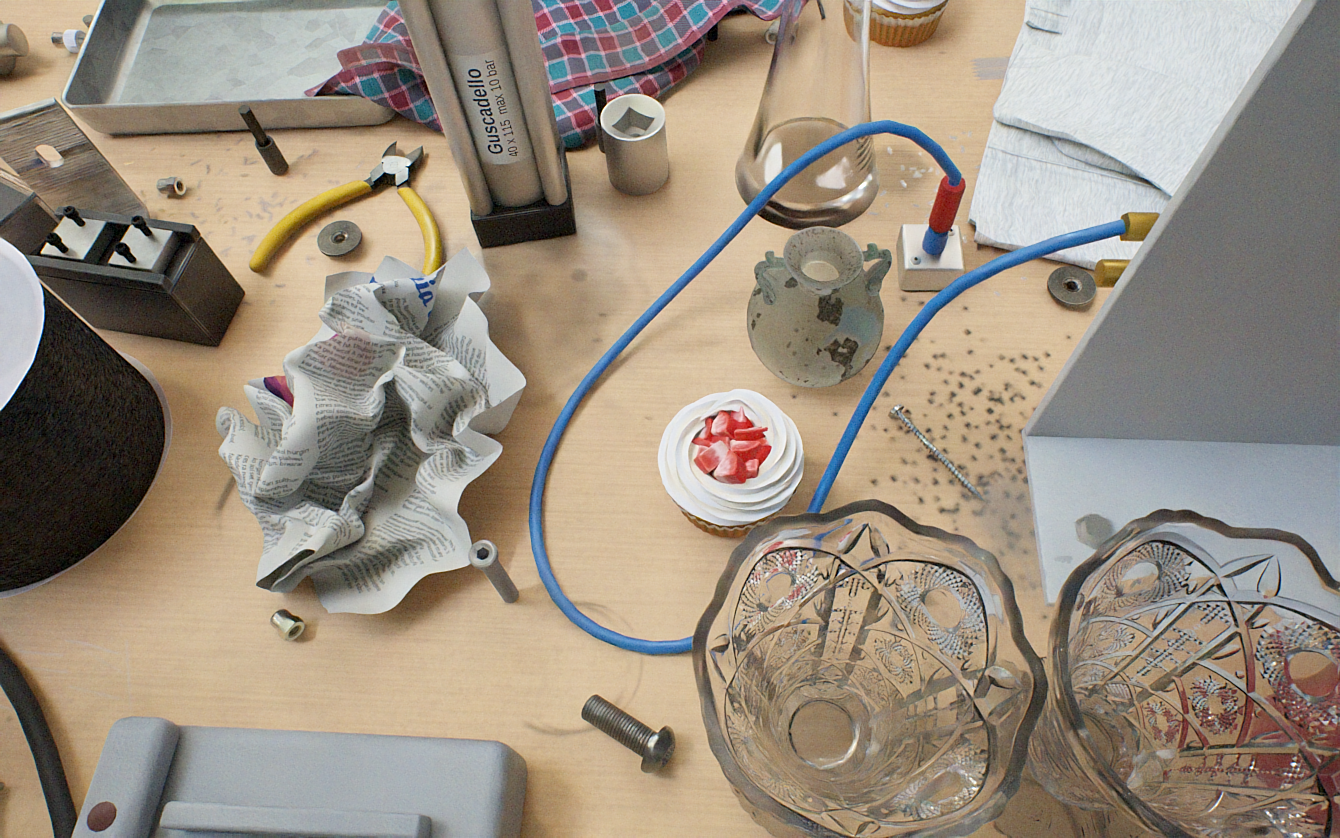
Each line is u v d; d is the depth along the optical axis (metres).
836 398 0.473
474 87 0.433
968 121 0.561
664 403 0.475
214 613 0.431
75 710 0.412
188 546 0.447
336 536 0.401
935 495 0.446
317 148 0.570
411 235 0.534
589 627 0.416
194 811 0.329
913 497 0.446
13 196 0.522
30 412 0.384
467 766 0.347
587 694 0.407
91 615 0.433
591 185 0.547
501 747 0.353
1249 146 0.277
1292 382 0.395
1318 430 0.431
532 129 0.458
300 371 0.421
